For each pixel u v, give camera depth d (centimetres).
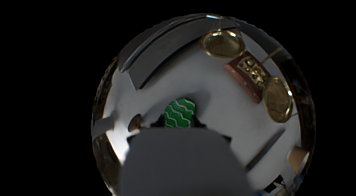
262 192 28.0
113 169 74.0
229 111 21.6
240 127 22.3
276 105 14.3
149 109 23.3
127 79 21.4
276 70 16.7
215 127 22.9
